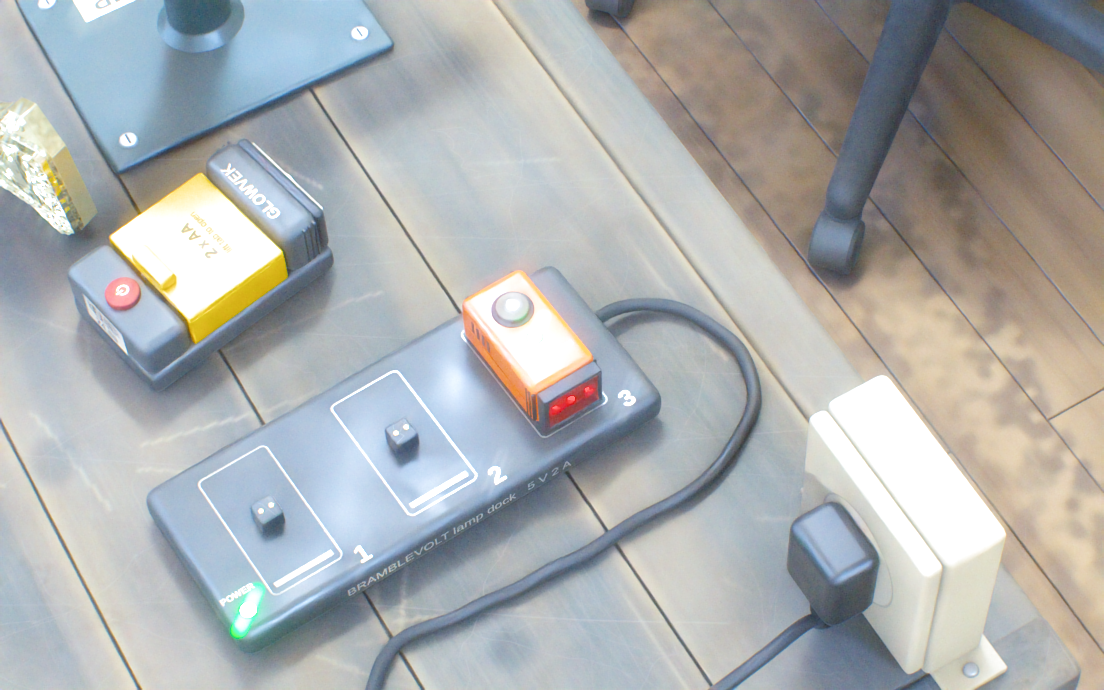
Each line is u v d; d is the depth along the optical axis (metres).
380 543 1.028
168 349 1.077
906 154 2.271
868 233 2.223
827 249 2.163
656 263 1.127
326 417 1.063
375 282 1.126
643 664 1.017
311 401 1.068
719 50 2.346
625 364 1.073
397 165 1.162
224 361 1.110
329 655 1.023
